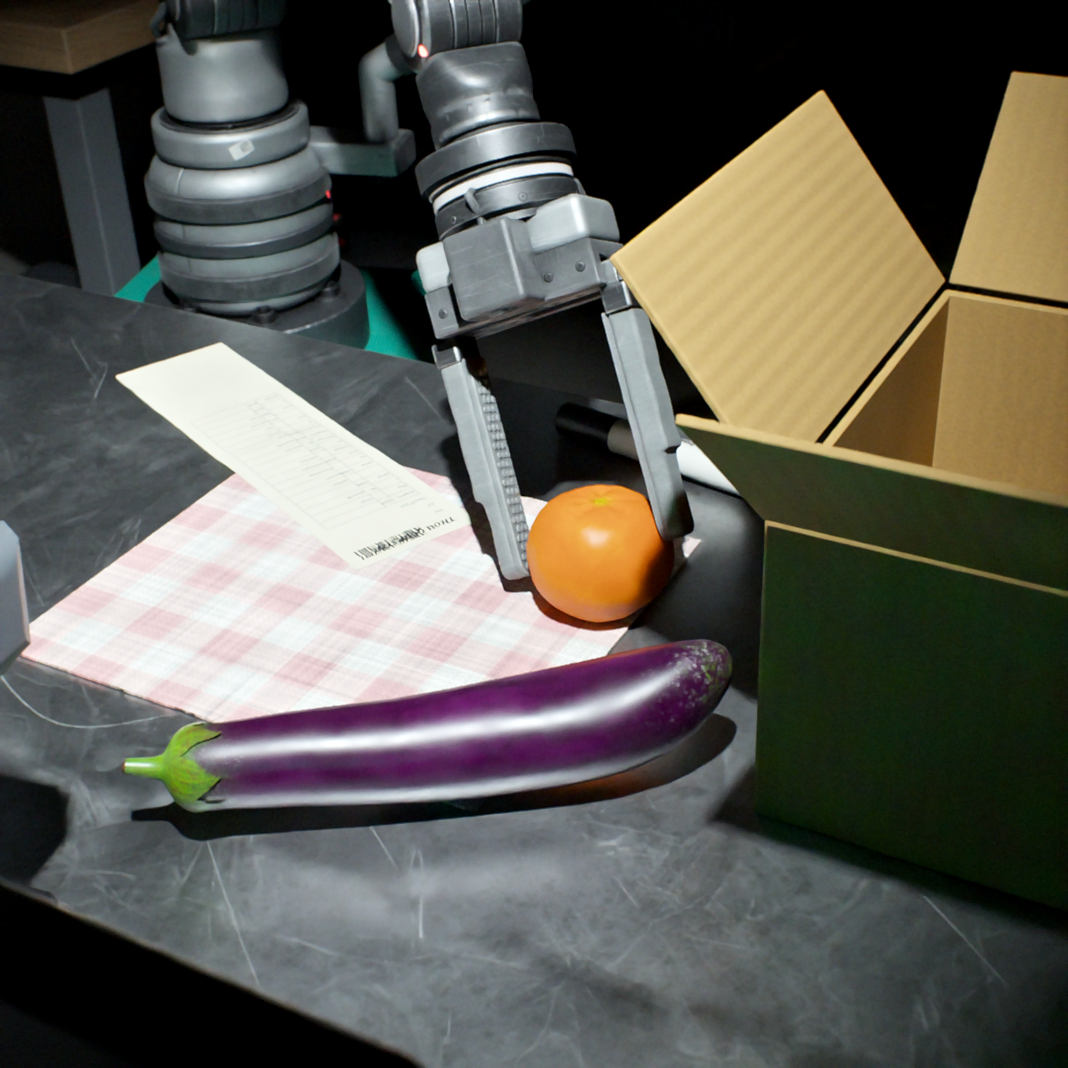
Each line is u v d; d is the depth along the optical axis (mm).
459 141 672
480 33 690
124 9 1672
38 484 831
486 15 687
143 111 2826
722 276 555
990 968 532
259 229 1197
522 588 729
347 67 3323
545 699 591
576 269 673
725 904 561
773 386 553
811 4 3581
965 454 707
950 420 702
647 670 594
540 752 585
